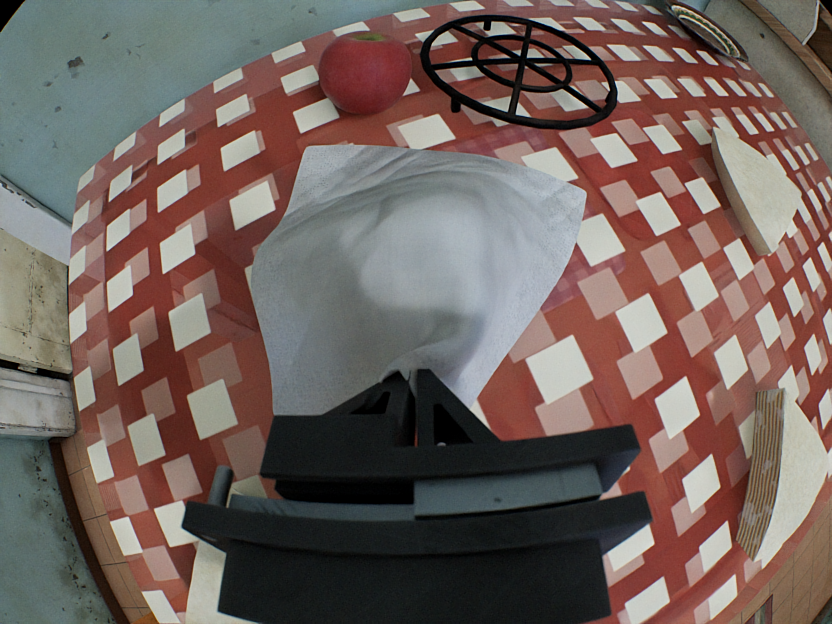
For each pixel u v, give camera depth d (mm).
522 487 69
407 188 167
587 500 67
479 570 58
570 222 223
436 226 138
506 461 71
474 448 74
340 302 162
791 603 647
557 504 66
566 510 61
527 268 190
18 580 364
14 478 582
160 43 206
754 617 673
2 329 608
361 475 72
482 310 136
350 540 61
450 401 116
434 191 153
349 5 276
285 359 199
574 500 66
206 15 208
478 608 52
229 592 54
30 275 809
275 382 203
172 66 240
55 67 136
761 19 224
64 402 900
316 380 193
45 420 761
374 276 146
